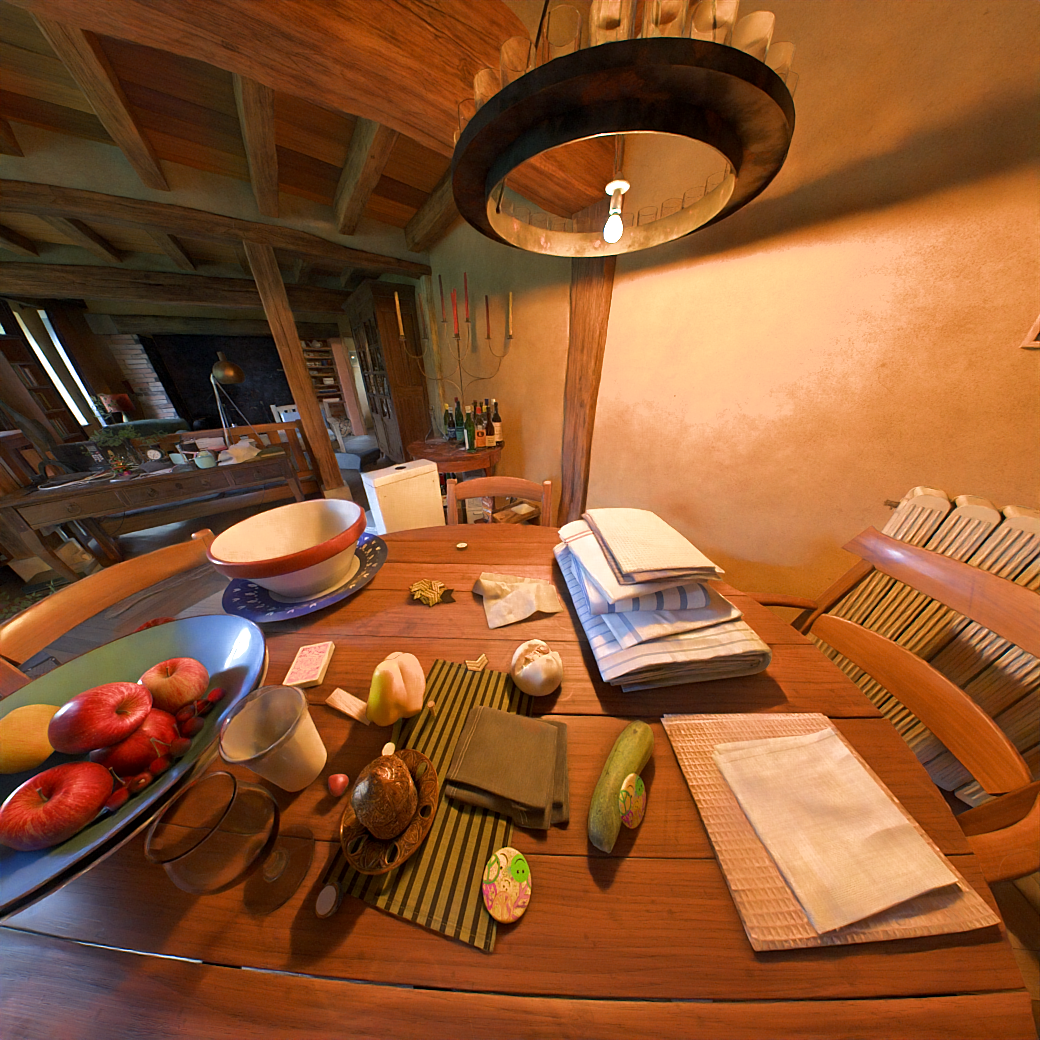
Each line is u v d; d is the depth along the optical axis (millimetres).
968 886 292
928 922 274
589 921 292
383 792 319
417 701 443
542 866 328
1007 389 649
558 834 352
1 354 2445
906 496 807
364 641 611
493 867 320
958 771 805
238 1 555
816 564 1053
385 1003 249
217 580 1932
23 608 1446
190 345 4782
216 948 271
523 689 495
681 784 394
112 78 1011
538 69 364
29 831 271
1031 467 652
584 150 1055
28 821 272
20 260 2227
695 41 325
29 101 1129
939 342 706
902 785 383
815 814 350
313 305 3535
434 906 299
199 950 270
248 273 3042
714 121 421
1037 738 675
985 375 667
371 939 281
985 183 587
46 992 241
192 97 1196
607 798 353
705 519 1331
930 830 341
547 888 312
